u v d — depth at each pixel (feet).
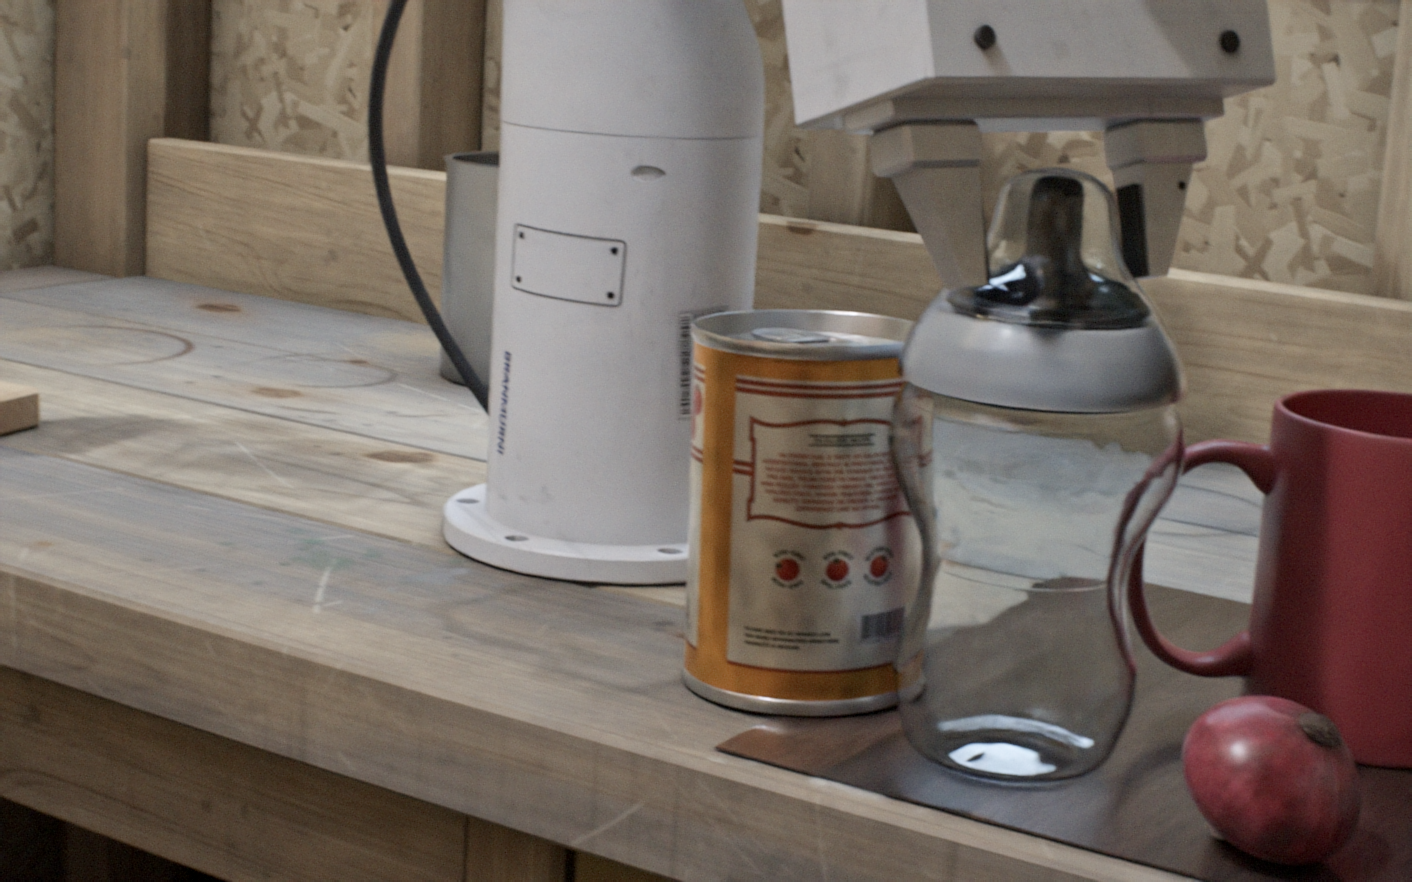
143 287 4.508
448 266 3.719
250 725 2.376
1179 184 2.064
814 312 2.355
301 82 4.724
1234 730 1.876
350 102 4.661
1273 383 3.421
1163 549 2.941
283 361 3.835
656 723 2.174
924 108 1.909
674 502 2.673
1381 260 3.369
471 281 3.678
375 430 3.355
